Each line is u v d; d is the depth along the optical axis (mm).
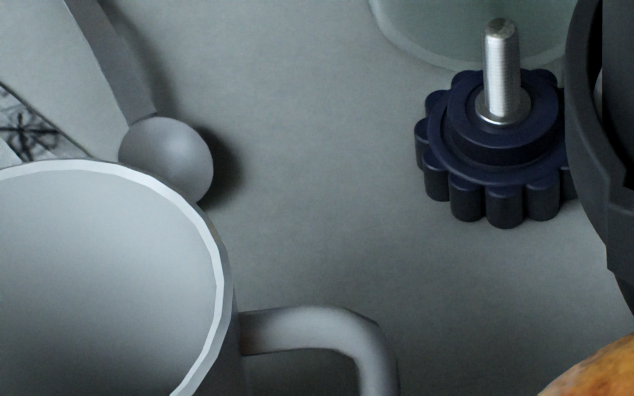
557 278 497
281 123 544
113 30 560
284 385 484
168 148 539
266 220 521
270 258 512
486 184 503
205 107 552
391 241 511
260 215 522
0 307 437
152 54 569
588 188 355
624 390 268
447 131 516
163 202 405
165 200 404
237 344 391
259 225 520
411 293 499
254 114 548
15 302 438
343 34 565
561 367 478
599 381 272
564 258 501
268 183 530
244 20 574
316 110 546
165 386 465
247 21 573
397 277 503
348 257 509
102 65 551
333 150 535
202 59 565
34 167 412
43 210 421
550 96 510
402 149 533
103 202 418
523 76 516
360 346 398
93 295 443
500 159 503
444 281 500
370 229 515
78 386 467
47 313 445
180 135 537
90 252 432
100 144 547
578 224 508
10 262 429
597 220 356
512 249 505
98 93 560
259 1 579
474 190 503
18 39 580
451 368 482
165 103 554
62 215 423
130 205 415
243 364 400
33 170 412
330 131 540
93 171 411
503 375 479
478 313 492
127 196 413
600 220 354
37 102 561
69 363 460
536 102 510
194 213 398
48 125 552
